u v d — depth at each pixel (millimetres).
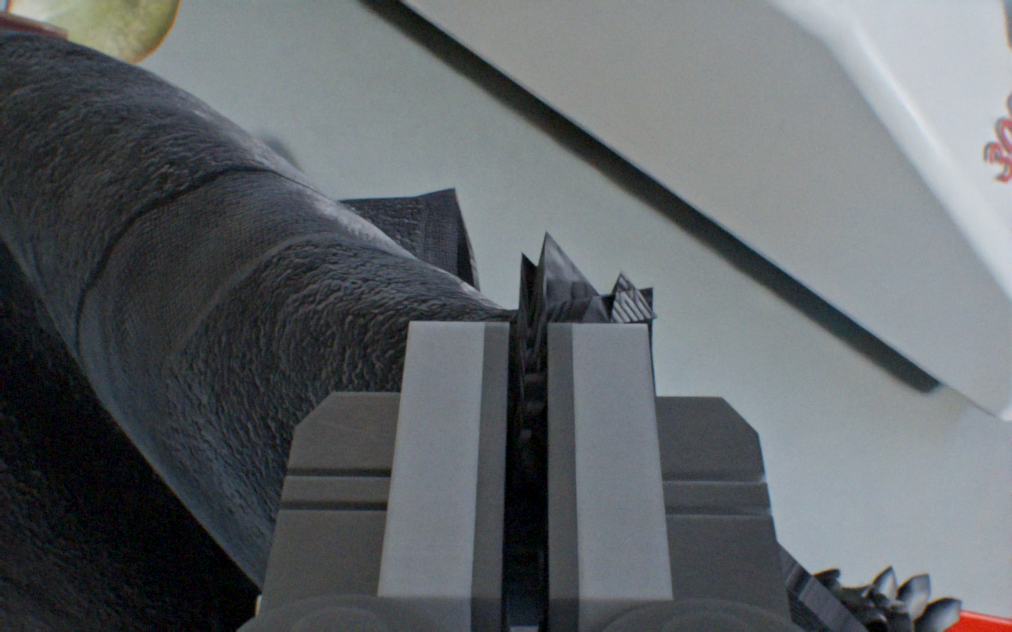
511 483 147
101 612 261
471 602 124
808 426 428
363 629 116
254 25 411
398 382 174
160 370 207
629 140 413
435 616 124
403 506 132
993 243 392
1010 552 436
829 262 415
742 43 378
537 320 156
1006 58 396
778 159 398
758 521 138
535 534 150
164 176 219
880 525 427
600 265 422
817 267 418
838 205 401
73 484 272
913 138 379
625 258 425
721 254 434
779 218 411
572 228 423
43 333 270
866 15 369
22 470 270
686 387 421
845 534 423
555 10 393
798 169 398
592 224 425
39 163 237
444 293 181
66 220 228
